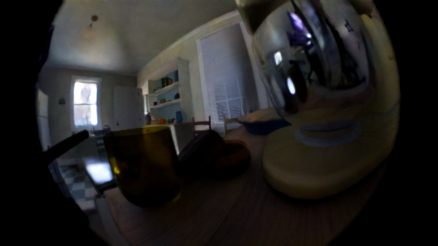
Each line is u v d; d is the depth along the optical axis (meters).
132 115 2.701
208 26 1.760
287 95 0.097
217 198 0.089
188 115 1.761
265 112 0.320
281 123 0.263
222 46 1.598
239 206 0.072
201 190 0.106
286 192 0.059
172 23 1.546
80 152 1.035
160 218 0.052
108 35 1.134
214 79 1.632
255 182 0.107
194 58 1.888
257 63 0.139
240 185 0.107
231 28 1.517
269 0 0.107
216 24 1.694
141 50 2.017
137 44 1.767
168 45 2.166
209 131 0.162
